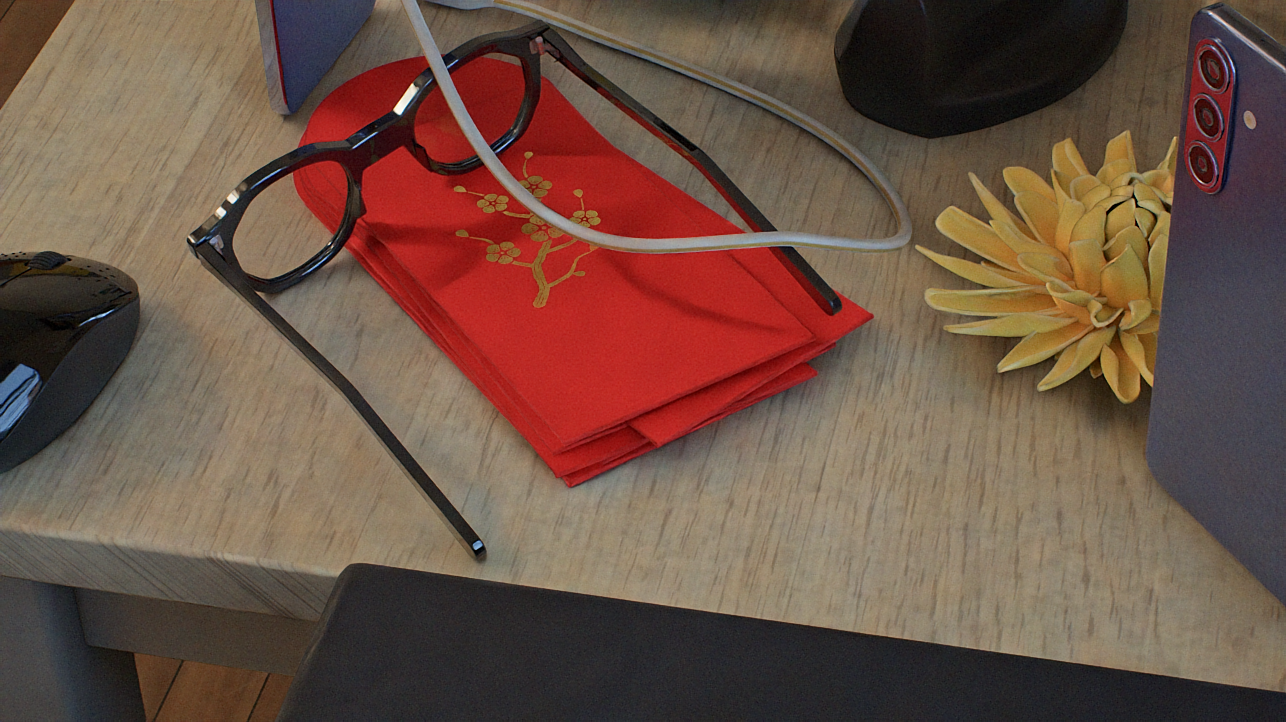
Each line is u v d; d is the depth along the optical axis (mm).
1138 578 782
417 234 890
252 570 801
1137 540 793
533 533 804
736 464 822
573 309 857
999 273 867
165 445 837
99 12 1014
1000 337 861
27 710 906
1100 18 960
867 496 810
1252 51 695
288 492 820
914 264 889
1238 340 744
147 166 942
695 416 821
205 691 1775
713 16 998
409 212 899
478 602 726
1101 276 844
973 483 813
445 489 819
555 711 697
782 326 846
